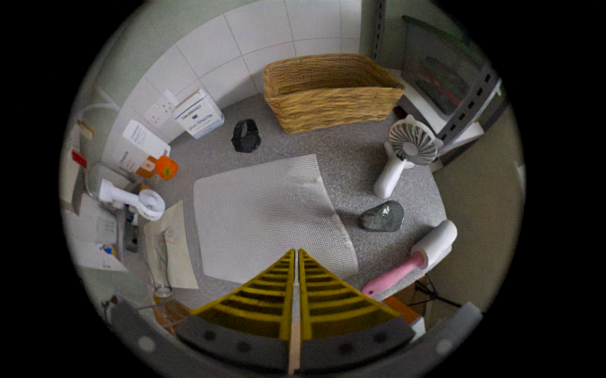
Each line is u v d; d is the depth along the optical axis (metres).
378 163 0.229
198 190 0.282
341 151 0.251
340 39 0.222
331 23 0.172
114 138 0.194
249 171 0.270
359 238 0.192
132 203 0.178
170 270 0.217
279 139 0.287
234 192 0.259
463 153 0.316
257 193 0.250
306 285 0.058
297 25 0.181
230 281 0.197
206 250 0.226
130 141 0.191
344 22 0.164
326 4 0.113
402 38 0.158
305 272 0.075
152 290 0.880
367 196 0.213
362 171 0.230
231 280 0.197
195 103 0.251
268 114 0.326
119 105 0.127
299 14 0.148
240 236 0.227
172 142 0.407
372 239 0.186
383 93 0.171
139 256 0.246
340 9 0.123
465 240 0.292
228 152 0.303
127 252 0.270
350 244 0.186
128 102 0.150
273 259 0.203
